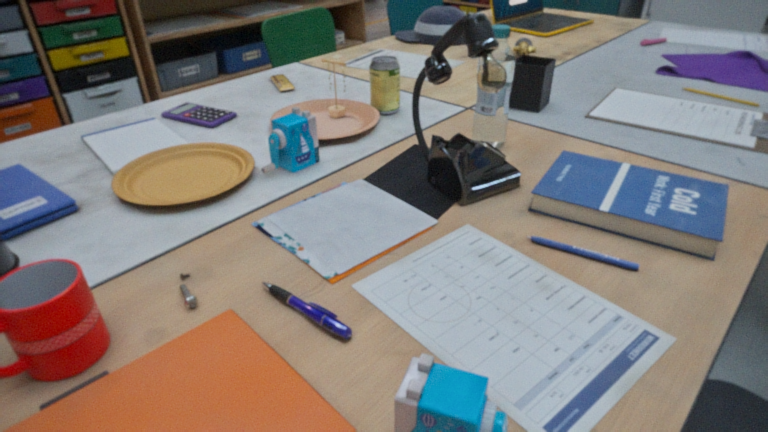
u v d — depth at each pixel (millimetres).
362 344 535
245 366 484
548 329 547
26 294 514
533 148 942
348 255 661
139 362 491
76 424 433
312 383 493
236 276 635
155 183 846
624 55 1472
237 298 600
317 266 644
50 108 2056
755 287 1699
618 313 566
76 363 500
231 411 442
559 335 539
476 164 768
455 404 366
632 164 879
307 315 562
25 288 511
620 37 1658
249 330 525
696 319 557
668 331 543
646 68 1359
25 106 1970
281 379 470
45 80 2054
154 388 464
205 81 2559
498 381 490
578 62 1419
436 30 1585
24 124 2008
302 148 865
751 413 776
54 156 948
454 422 361
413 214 744
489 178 782
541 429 445
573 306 577
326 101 1132
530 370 500
